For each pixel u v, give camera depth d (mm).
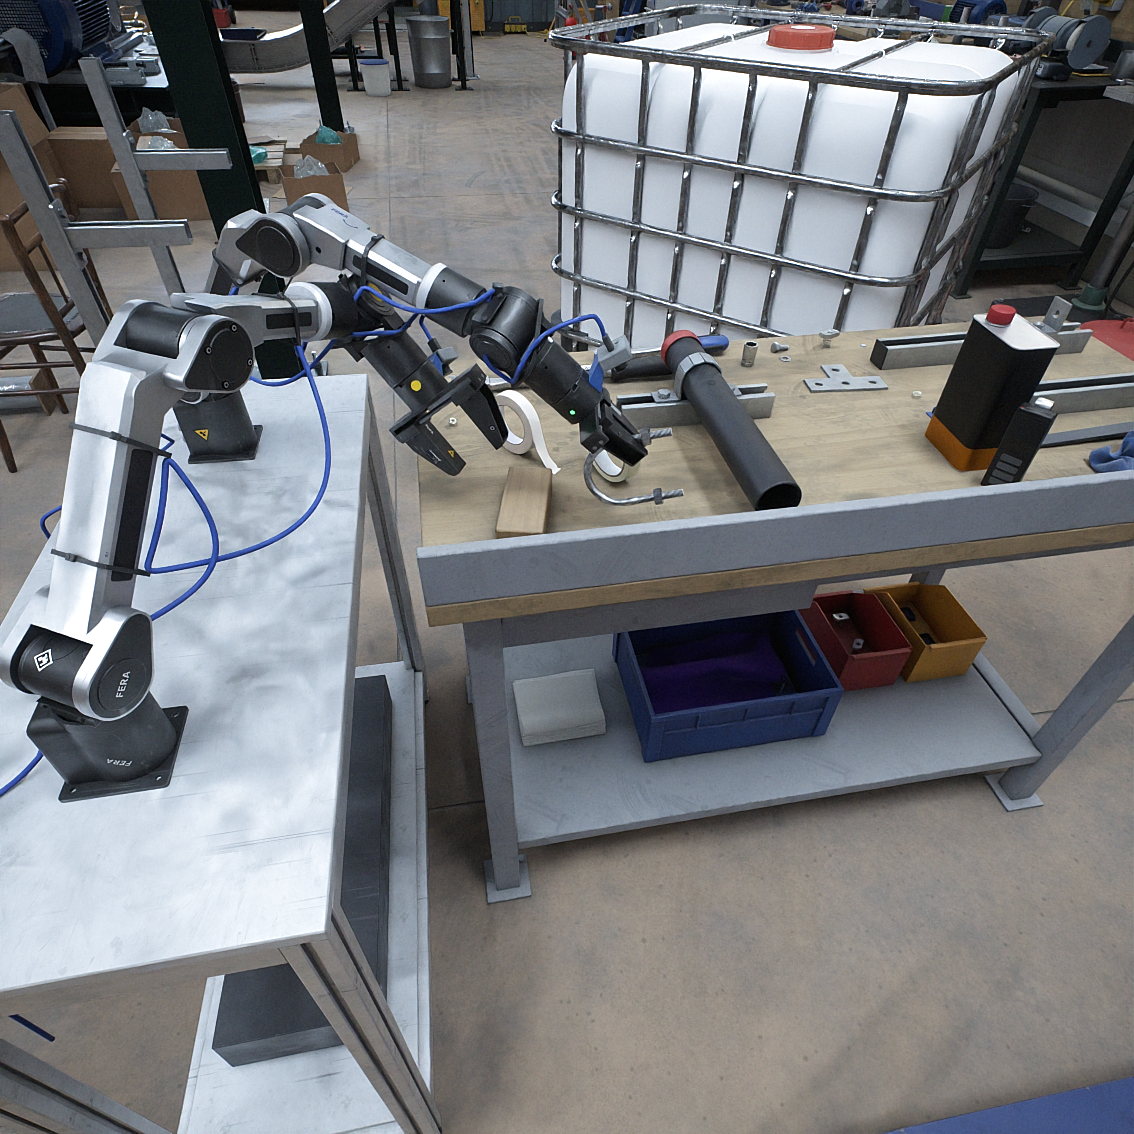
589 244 2422
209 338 586
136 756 645
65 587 578
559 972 1372
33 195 1492
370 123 6285
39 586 844
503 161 5508
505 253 4117
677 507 995
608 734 1548
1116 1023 1334
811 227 1993
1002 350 960
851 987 1364
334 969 623
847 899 1482
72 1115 782
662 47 2187
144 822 634
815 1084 1254
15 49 4281
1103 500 943
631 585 887
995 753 1533
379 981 1150
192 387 582
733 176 2039
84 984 562
